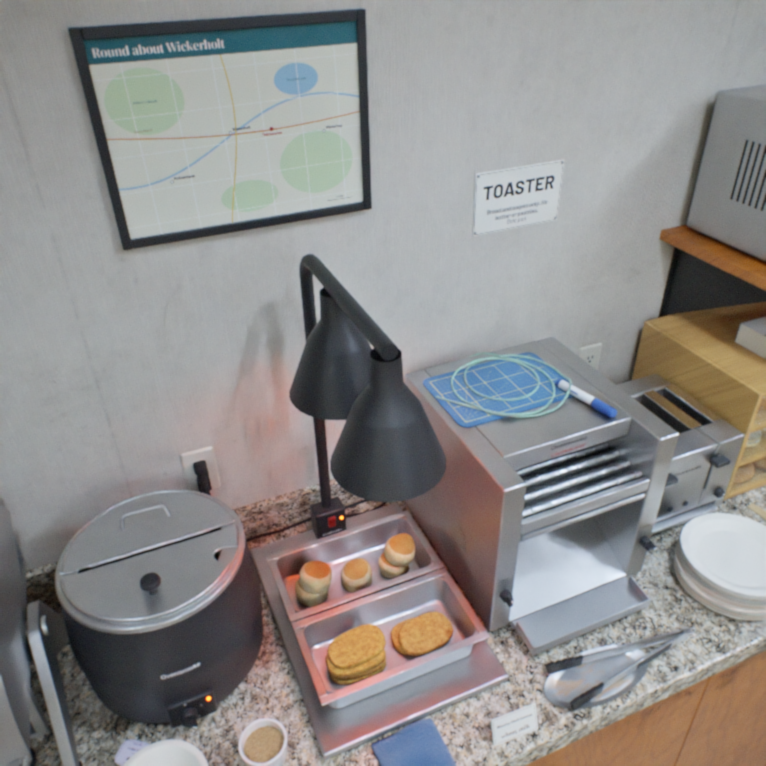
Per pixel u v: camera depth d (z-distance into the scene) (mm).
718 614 1399
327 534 1550
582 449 1374
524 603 1381
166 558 1166
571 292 1643
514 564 1264
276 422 1491
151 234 1174
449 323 1543
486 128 1334
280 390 1453
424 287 1466
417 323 1507
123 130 1077
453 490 1348
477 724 1218
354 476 978
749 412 1521
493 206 1428
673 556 1526
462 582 1422
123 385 1305
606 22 1322
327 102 1179
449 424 1297
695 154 1578
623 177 1529
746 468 1674
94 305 1206
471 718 1228
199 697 1172
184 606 1089
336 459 1012
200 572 1139
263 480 1560
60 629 1281
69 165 1080
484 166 1375
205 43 1061
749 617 1362
